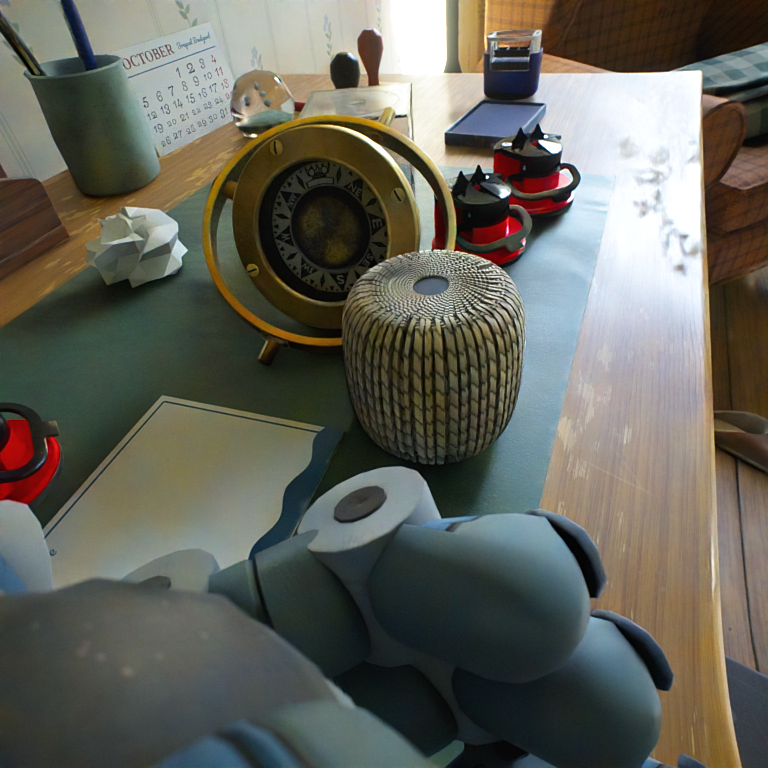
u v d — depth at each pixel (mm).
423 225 409
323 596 87
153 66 573
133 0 674
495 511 219
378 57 609
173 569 100
